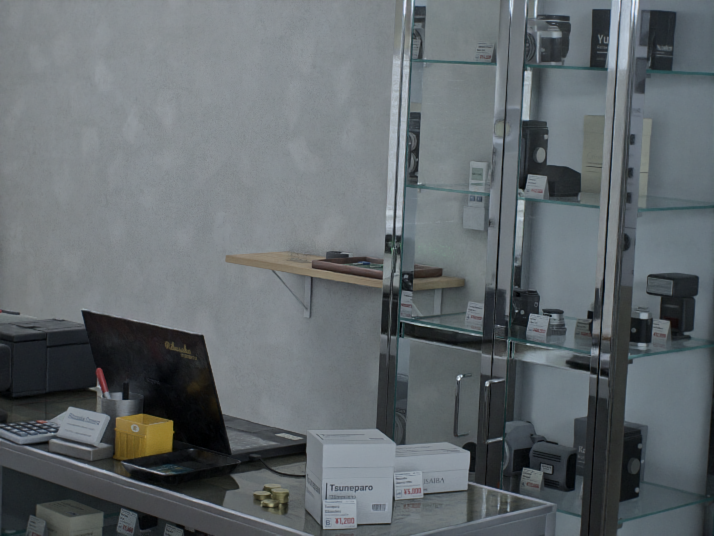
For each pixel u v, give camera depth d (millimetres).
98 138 5177
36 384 3521
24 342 3491
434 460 2876
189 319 4934
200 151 4866
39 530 3151
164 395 3082
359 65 4431
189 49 4876
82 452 3007
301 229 4605
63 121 5290
